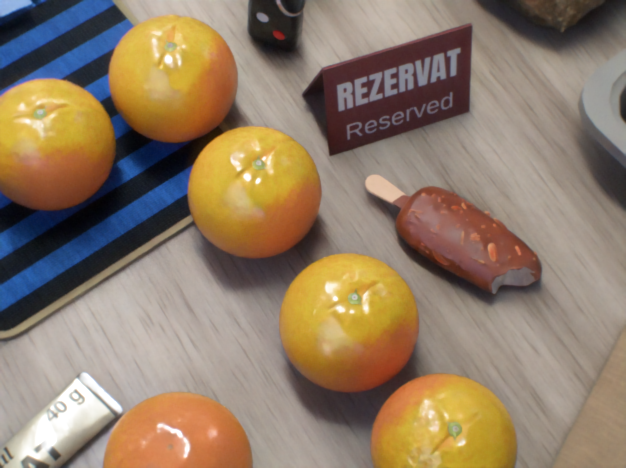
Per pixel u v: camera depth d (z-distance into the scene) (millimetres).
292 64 801
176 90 707
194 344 712
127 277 728
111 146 711
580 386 715
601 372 715
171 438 613
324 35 813
